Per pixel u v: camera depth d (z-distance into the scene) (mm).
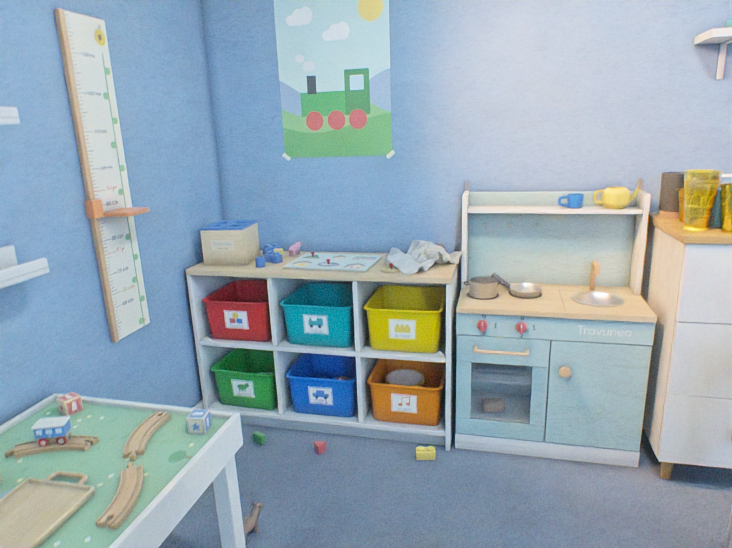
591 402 1662
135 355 1653
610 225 1781
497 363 1703
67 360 1389
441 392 1851
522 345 1667
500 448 1784
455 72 1794
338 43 1860
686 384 1488
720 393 1472
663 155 1708
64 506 922
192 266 1913
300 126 1974
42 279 1304
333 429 1936
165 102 1758
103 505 931
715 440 1510
